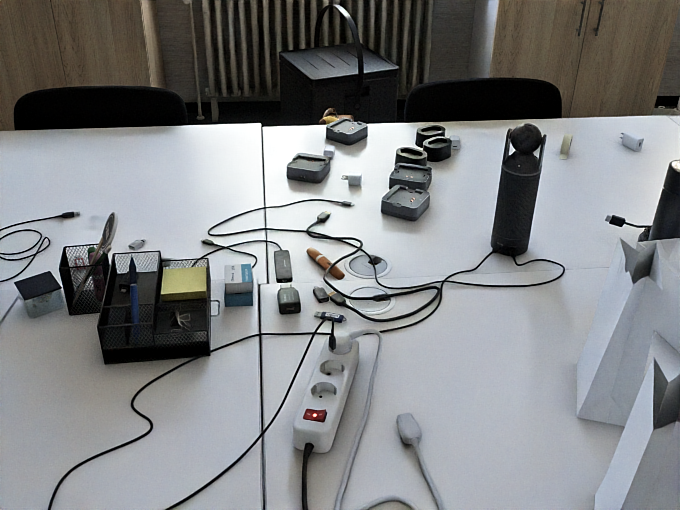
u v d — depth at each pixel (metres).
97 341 1.225
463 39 3.994
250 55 3.951
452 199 1.719
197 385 1.139
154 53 3.665
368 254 1.499
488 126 2.095
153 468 0.999
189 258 1.477
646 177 1.832
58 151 1.897
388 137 2.019
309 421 1.032
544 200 1.721
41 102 2.031
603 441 1.063
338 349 1.150
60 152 1.892
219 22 3.704
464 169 1.856
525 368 1.195
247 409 1.096
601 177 1.829
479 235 1.582
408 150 1.866
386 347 1.235
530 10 3.501
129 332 1.183
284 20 3.866
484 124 2.108
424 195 1.659
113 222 1.210
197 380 1.148
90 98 2.059
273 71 4.008
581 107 3.789
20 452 1.019
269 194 1.727
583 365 1.152
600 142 2.011
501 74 3.661
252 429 1.062
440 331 1.274
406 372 1.183
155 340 1.163
